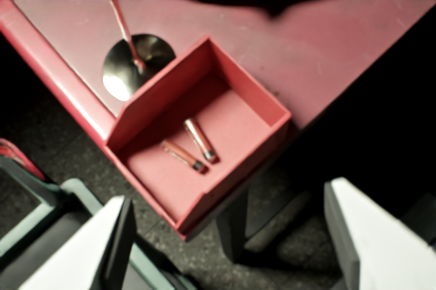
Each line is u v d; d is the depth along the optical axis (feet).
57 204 1.692
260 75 1.788
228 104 1.752
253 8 1.861
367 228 0.357
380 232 0.350
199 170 1.663
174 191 1.676
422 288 0.288
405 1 1.857
